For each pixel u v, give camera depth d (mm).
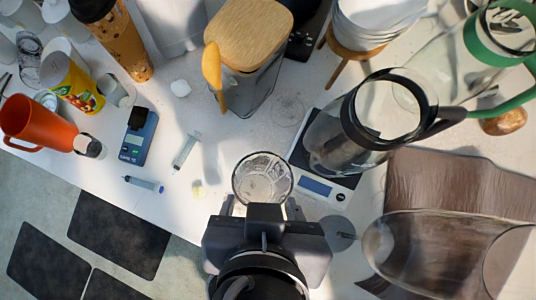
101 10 237
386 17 233
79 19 245
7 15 396
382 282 273
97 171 409
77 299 1462
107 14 245
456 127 277
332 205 297
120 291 1379
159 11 281
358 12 247
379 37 210
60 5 353
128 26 279
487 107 267
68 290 1476
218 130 356
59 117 370
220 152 354
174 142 373
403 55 294
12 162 1647
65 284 1483
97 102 390
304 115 325
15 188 1632
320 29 303
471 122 272
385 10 232
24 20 415
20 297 1597
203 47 365
